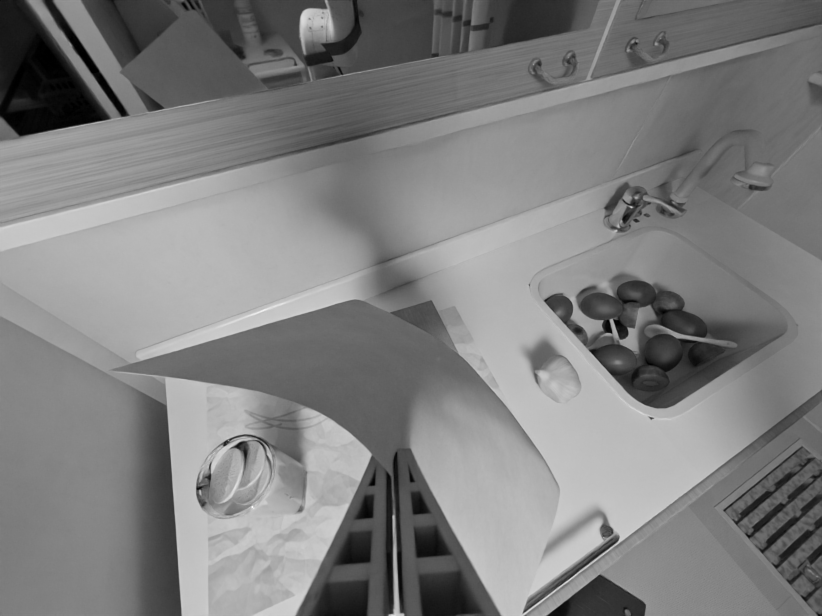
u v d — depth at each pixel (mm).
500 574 138
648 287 683
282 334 160
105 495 362
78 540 313
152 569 384
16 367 321
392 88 221
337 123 222
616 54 285
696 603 996
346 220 455
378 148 249
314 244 461
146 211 209
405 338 209
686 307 707
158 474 461
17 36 135
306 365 112
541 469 208
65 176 178
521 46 240
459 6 200
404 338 207
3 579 246
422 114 245
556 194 639
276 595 359
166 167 196
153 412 506
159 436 497
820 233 1098
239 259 423
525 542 163
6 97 146
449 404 149
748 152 530
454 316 571
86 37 144
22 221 184
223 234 388
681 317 648
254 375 102
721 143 597
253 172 221
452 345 533
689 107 625
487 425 180
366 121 230
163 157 191
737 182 525
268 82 185
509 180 547
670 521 1117
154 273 385
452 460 129
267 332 163
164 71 163
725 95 651
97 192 190
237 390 493
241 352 127
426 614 58
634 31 276
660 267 731
